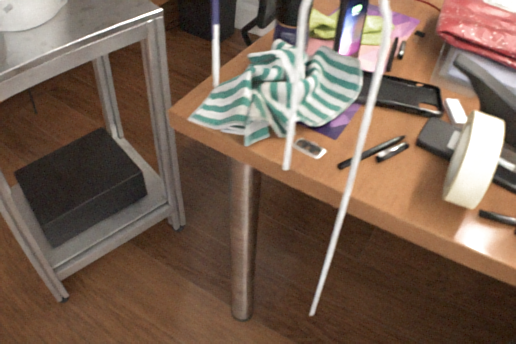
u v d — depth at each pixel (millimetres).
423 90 690
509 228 487
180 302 1144
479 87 509
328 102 644
